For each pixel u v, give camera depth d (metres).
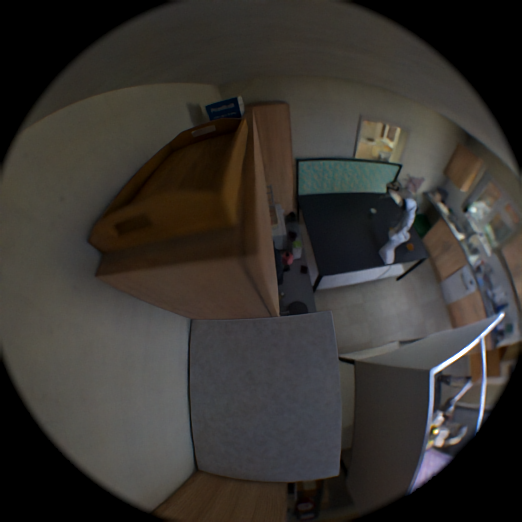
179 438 0.229
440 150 1.003
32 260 0.063
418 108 0.674
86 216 0.163
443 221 1.505
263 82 0.882
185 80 0.351
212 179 0.215
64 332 0.100
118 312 0.224
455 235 1.261
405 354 0.657
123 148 0.221
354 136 1.324
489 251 0.743
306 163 1.676
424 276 1.926
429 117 0.688
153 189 0.253
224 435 0.277
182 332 0.431
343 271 1.461
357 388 0.854
